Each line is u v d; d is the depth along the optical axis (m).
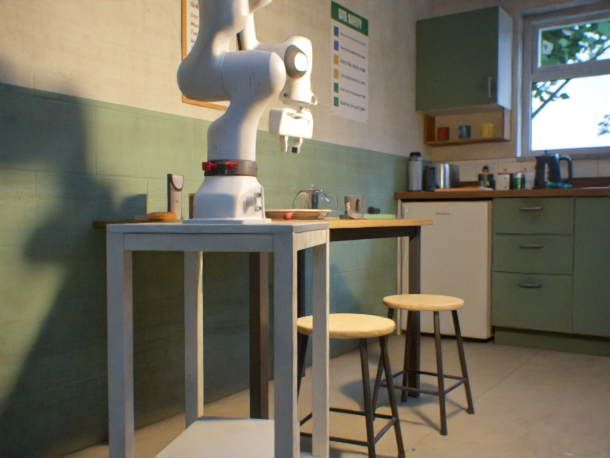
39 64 1.929
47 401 1.974
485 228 3.701
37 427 1.947
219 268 2.636
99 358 2.136
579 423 2.338
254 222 1.360
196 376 1.690
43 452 1.966
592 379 2.962
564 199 3.466
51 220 1.974
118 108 2.182
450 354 3.497
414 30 4.225
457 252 3.801
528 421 2.361
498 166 4.254
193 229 1.237
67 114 2.014
